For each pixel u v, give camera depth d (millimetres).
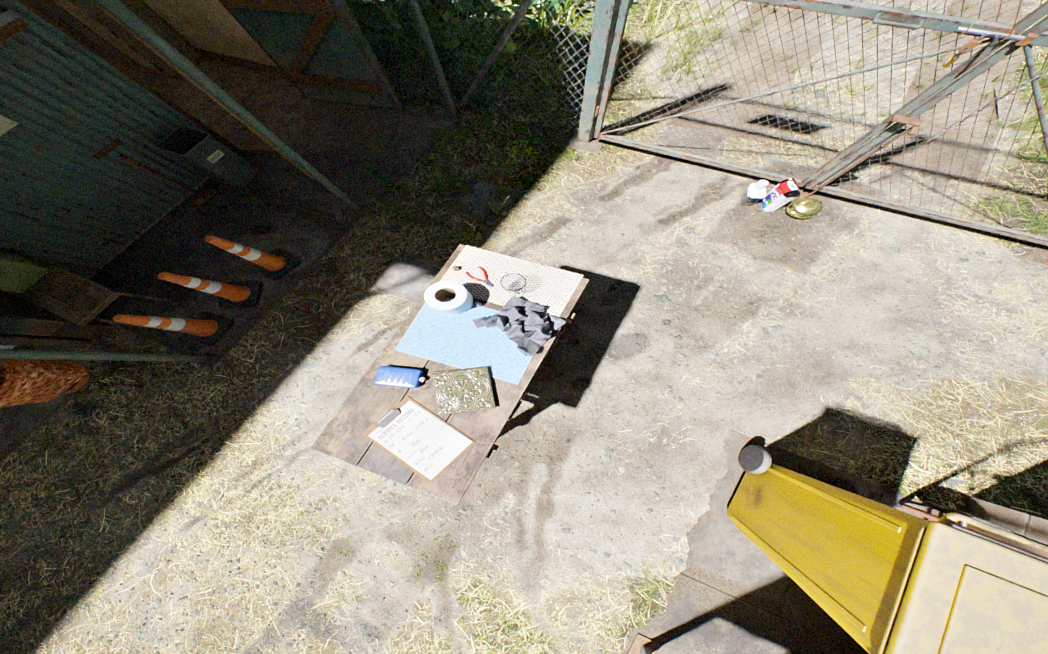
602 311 1970
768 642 1427
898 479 1600
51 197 1902
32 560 1712
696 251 2062
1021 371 1724
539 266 1212
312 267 2186
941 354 1776
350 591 1584
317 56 2248
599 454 1716
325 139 2558
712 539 1561
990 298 1858
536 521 1633
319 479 1757
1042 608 761
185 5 2416
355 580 1598
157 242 2330
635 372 1842
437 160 2429
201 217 2379
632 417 1765
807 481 1271
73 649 1575
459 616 1527
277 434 1848
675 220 2144
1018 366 1733
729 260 2029
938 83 1336
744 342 1860
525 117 2444
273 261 2104
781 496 1329
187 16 2530
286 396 1915
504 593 1545
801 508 1216
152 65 2787
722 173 2241
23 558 1718
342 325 2042
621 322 1941
